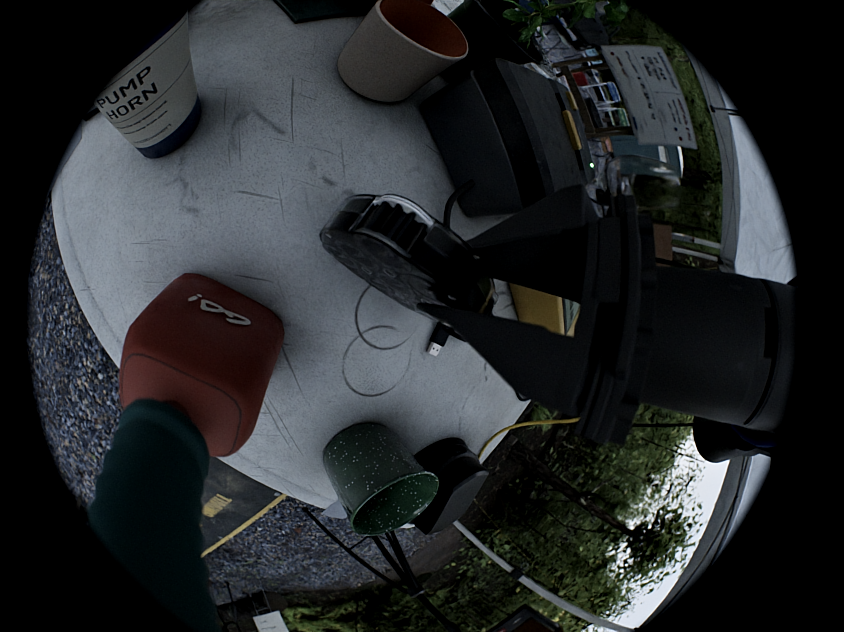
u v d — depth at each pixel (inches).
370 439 7.39
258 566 33.01
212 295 3.81
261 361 3.39
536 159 5.00
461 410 11.87
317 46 3.62
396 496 7.80
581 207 2.28
